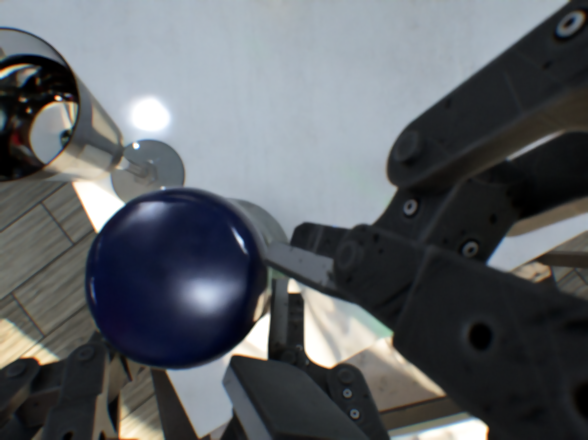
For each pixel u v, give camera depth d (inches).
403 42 15.61
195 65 15.49
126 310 4.32
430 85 15.51
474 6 15.73
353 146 15.34
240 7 15.65
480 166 1.99
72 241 51.13
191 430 43.99
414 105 15.46
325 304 14.95
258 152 15.30
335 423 3.14
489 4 15.74
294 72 15.51
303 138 15.34
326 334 14.88
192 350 4.29
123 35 15.54
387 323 1.99
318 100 15.44
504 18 15.70
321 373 5.04
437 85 15.52
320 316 14.92
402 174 2.31
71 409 4.15
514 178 2.32
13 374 4.67
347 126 15.39
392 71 15.54
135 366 5.74
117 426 4.99
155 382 44.76
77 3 15.61
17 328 50.31
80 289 50.67
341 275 2.52
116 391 5.30
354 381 4.72
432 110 2.26
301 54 15.55
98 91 15.40
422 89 15.50
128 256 4.35
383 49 15.59
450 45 15.62
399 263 2.07
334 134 15.36
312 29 15.62
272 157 15.29
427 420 14.82
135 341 4.29
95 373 4.76
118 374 5.34
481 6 15.73
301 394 3.51
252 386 3.30
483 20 15.69
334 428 3.04
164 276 4.34
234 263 4.35
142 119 15.34
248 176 15.23
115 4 15.62
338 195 15.21
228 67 15.50
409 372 40.66
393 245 2.16
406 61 15.57
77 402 4.24
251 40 15.57
